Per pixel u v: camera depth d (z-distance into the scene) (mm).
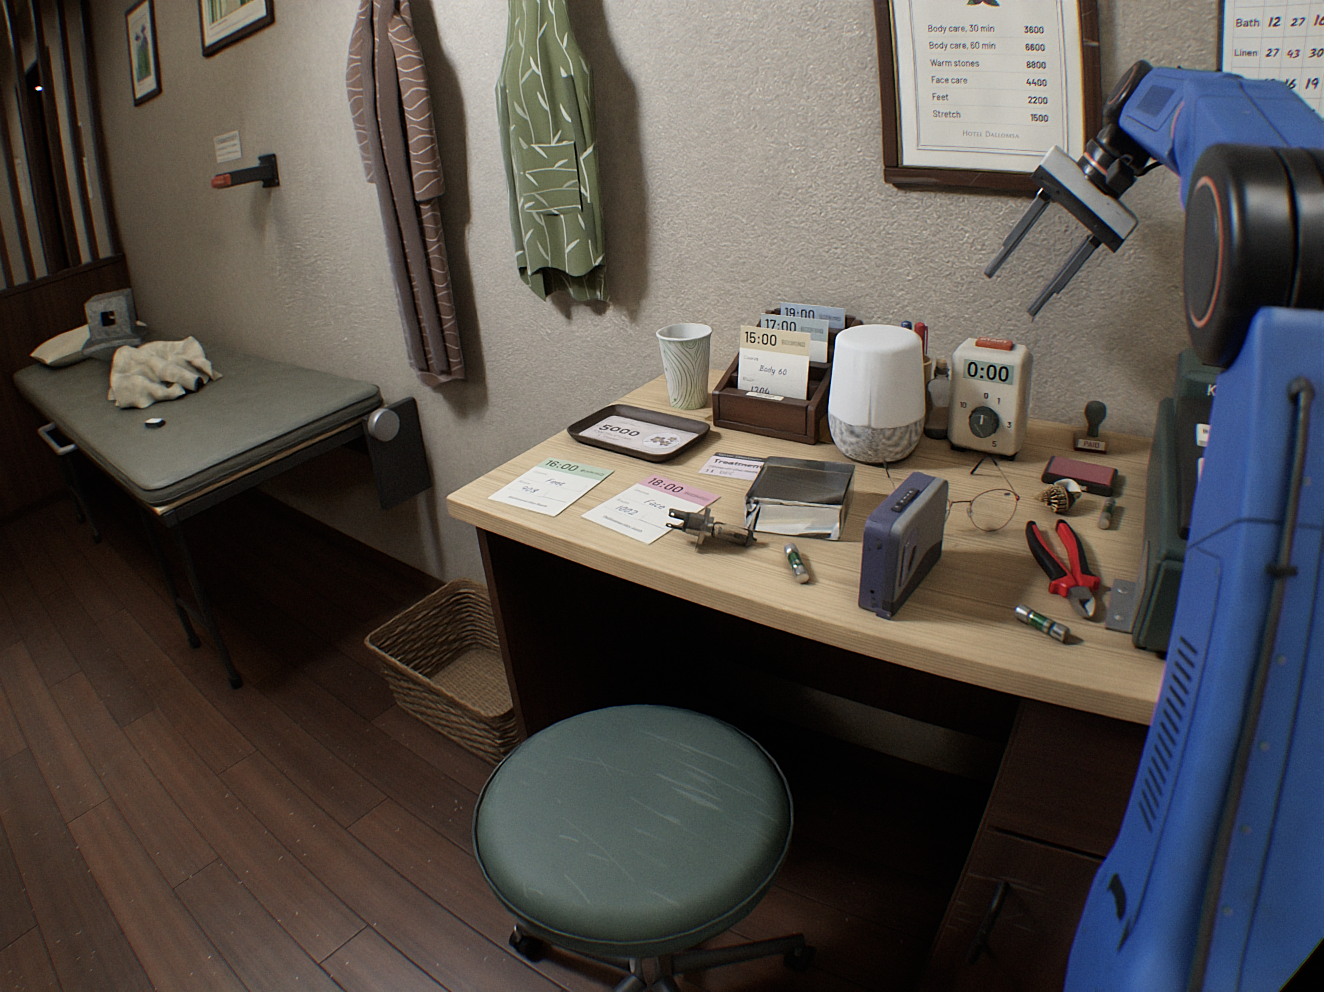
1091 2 722
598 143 1257
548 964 1006
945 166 922
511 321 1526
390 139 1412
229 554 2332
